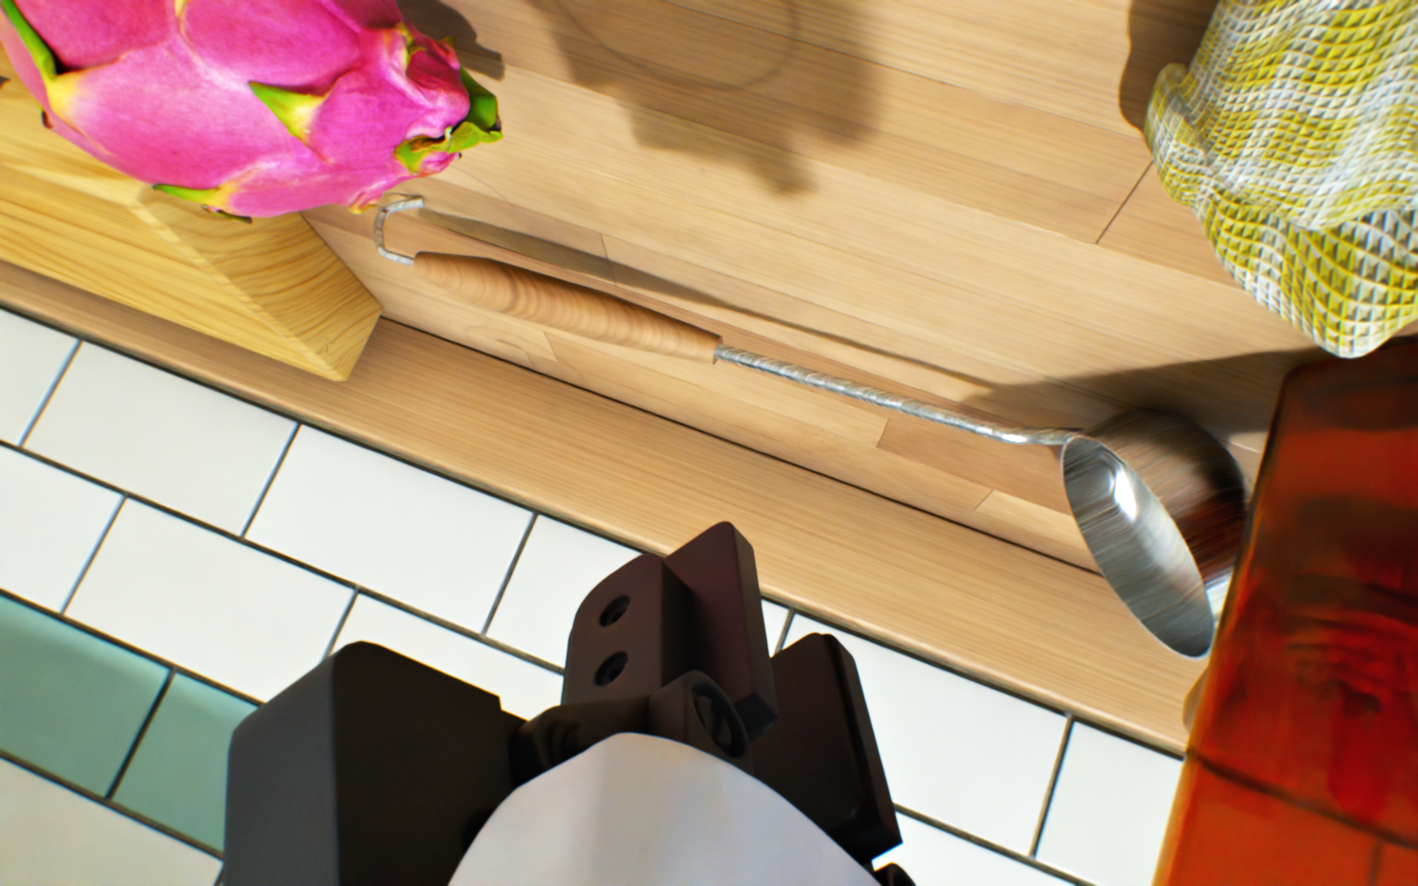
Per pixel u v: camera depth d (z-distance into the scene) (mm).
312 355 538
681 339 370
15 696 570
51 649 576
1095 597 536
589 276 420
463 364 594
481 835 68
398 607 574
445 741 85
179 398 614
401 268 507
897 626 538
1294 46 149
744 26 236
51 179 397
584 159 327
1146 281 270
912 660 545
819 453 531
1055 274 284
